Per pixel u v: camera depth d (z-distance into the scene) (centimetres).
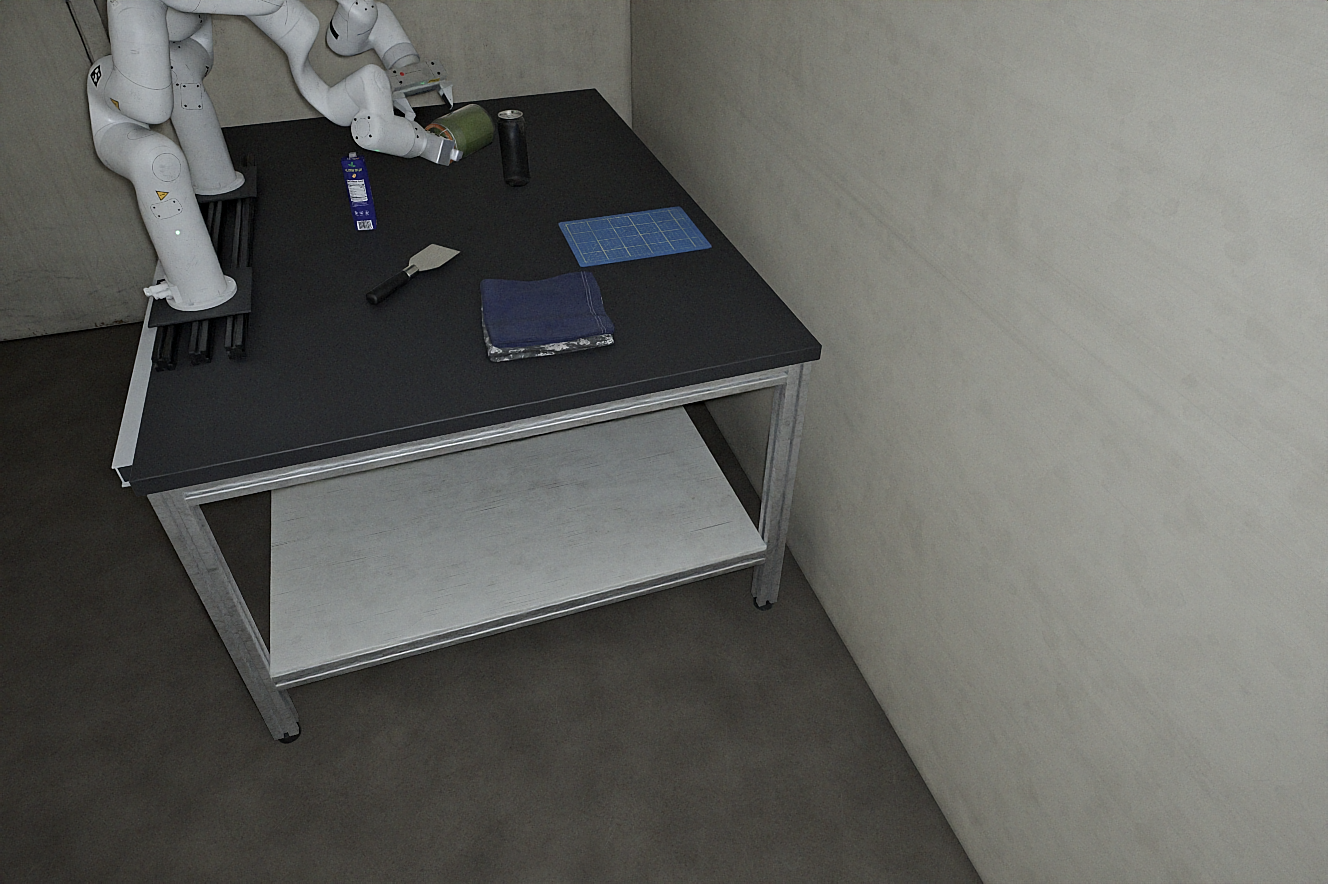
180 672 194.3
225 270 173.0
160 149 144.3
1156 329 97.5
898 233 145.3
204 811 169.4
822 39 157.6
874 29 140.7
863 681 193.0
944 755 164.3
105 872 160.4
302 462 137.8
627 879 159.7
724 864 161.8
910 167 138.3
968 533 142.1
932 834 166.3
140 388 148.7
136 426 140.6
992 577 137.8
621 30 272.0
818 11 157.1
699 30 215.7
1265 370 85.6
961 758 158.3
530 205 205.4
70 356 291.7
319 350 157.3
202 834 165.9
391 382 149.7
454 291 173.9
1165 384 97.8
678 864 161.8
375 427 140.1
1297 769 90.7
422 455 146.0
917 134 134.7
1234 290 87.3
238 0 136.7
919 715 171.1
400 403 145.1
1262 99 80.8
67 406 270.2
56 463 249.3
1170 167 91.8
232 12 137.6
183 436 138.2
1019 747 139.5
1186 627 101.5
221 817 168.5
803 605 209.7
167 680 192.7
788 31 169.8
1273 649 90.8
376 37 179.6
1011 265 119.3
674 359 155.4
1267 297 84.0
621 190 212.2
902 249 145.1
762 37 181.6
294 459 136.9
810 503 204.3
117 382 280.2
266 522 231.1
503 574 185.9
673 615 207.2
